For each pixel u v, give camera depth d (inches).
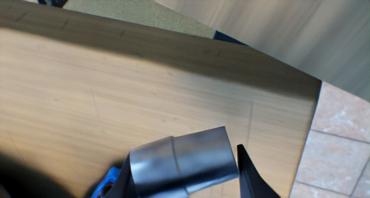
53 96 12.21
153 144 8.58
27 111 13.25
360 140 59.40
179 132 11.57
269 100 9.64
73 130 13.21
